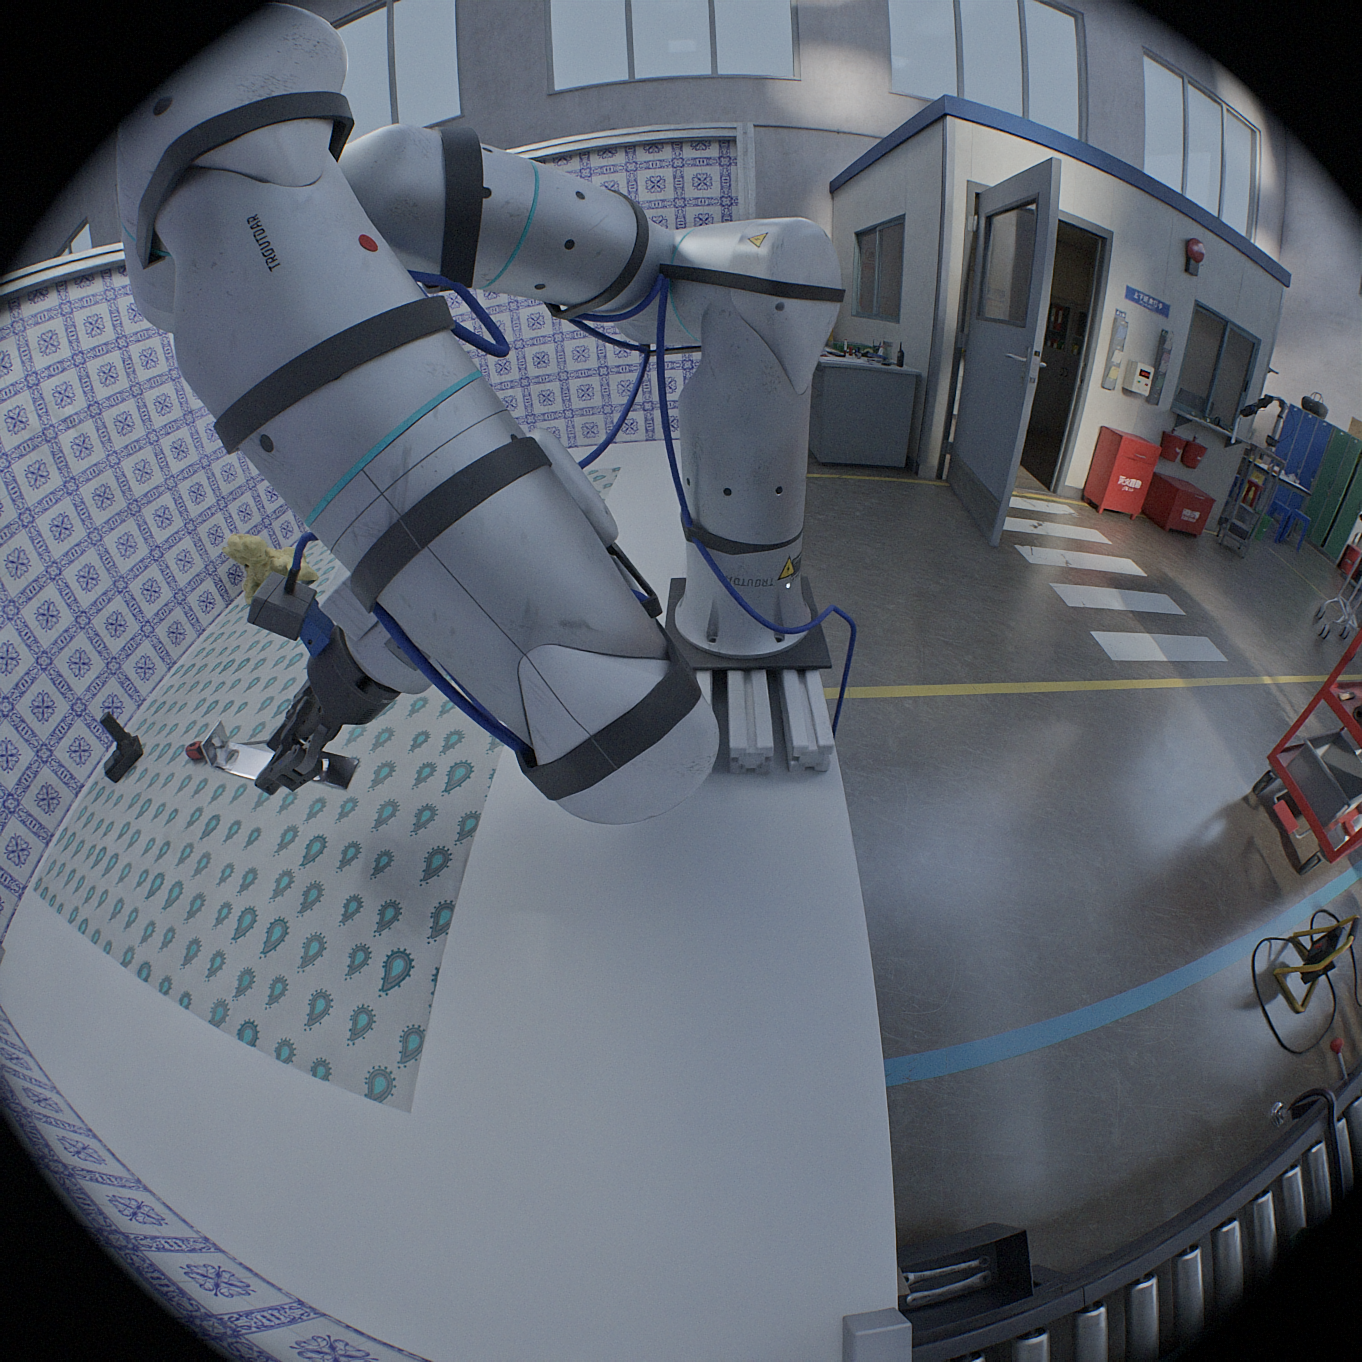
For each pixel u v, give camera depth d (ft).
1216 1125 1.526
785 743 1.665
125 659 1.833
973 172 5.246
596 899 1.291
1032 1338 0.683
